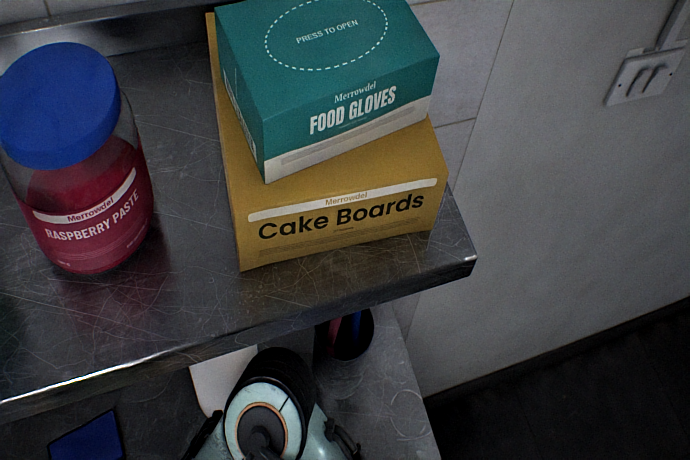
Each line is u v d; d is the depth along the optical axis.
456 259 0.531
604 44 0.917
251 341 0.489
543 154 1.081
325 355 0.882
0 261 0.472
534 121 0.995
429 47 0.468
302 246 0.498
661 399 2.076
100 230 0.437
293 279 0.499
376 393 0.992
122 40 0.591
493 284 1.423
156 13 0.584
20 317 0.452
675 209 1.517
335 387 0.942
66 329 0.452
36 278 0.469
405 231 0.534
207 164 0.547
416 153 0.493
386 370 1.014
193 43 0.623
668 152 1.268
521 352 1.895
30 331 0.447
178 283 0.484
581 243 1.442
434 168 0.487
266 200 0.449
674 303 2.163
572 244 1.426
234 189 0.450
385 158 0.486
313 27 0.461
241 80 0.431
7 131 0.380
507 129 0.982
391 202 0.492
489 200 1.128
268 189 0.454
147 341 0.456
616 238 1.504
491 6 0.771
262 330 0.483
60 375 0.434
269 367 0.426
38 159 0.380
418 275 0.519
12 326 0.447
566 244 1.413
